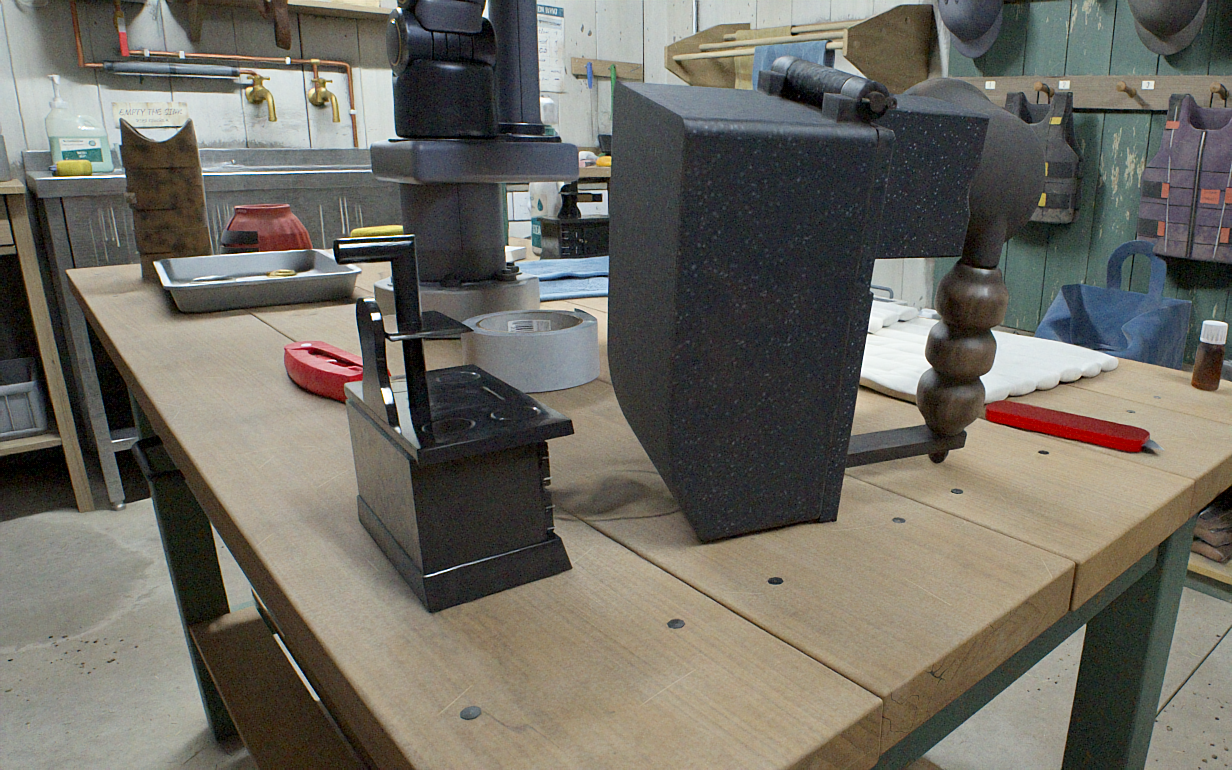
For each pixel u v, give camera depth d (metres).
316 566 0.369
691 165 0.314
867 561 0.401
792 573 0.387
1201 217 2.079
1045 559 0.410
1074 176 2.326
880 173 0.356
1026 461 0.543
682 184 0.316
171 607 1.740
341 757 1.026
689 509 0.391
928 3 2.659
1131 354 2.033
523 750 0.264
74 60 2.280
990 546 0.422
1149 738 0.850
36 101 2.239
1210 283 2.219
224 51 2.559
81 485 2.131
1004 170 0.437
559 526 0.422
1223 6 2.046
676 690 0.299
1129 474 0.528
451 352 0.754
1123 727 0.802
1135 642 0.775
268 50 2.651
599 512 0.439
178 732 1.369
